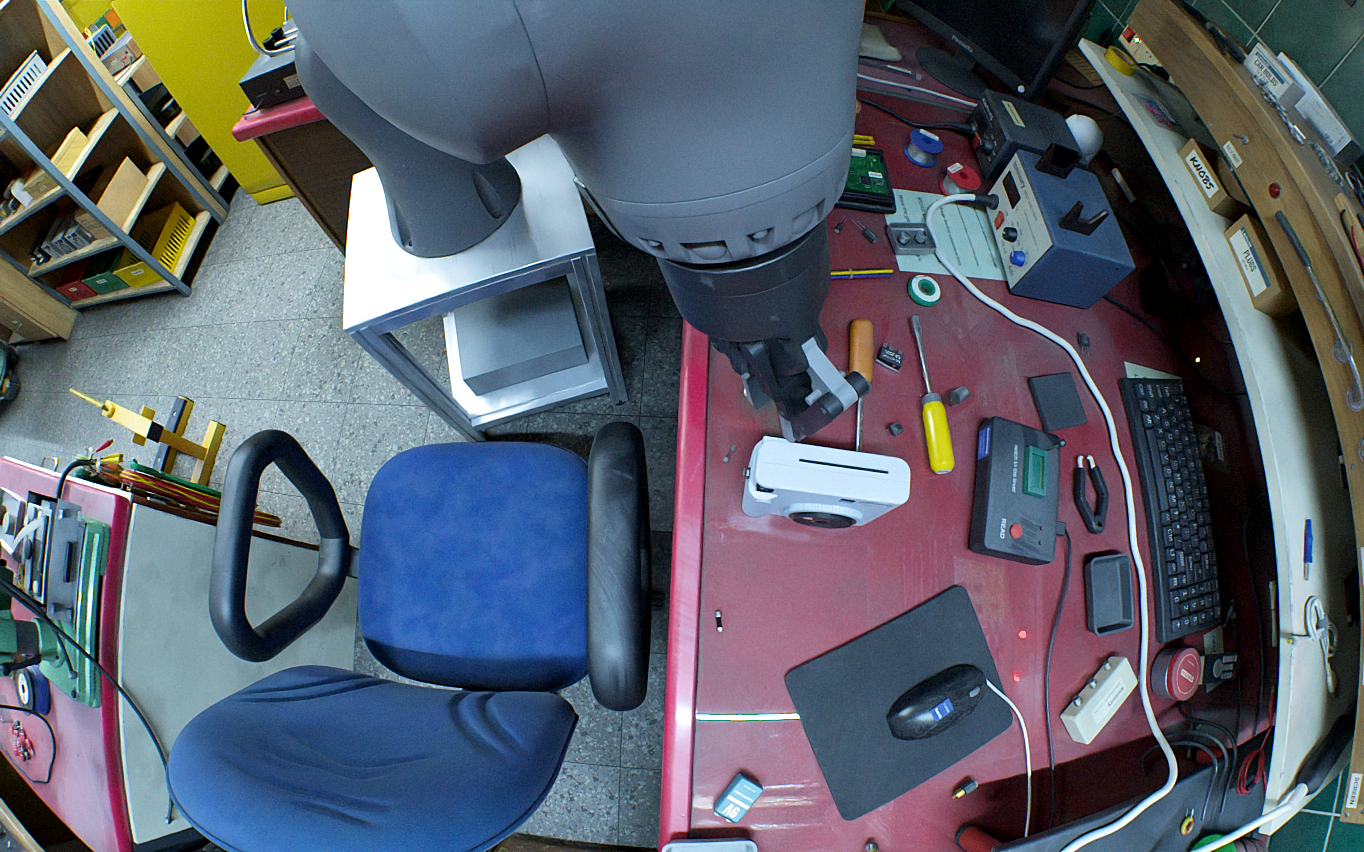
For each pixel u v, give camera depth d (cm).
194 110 109.5
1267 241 34.3
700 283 20.0
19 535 32.1
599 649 52.5
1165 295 59.3
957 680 43.9
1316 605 24.9
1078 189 54.0
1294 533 27.9
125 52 81.0
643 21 8.4
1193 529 49.2
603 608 53.9
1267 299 33.9
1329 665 22.5
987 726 44.5
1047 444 50.9
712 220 15.2
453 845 30.1
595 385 126.7
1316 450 30.9
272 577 86.5
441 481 85.7
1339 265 22.2
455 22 6.9
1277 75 27.2
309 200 104.5
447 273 75.3
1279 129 26.1
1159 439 53.5
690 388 55.8
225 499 55.6
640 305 150.0
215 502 74.7
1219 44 30.6
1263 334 35.1
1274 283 32.6
